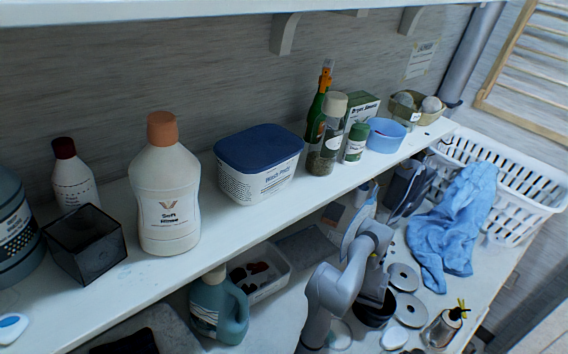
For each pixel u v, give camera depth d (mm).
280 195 752
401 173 1519
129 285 530
